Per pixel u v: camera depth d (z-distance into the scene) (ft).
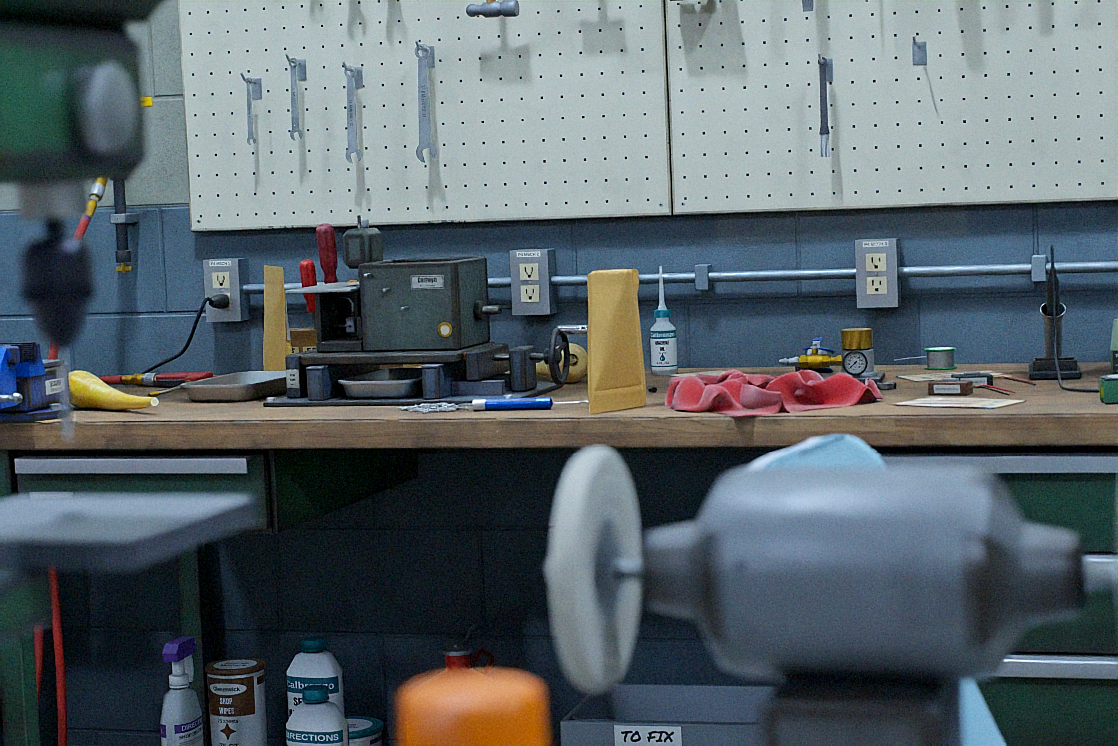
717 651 4.553
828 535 4.431
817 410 10.940
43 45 4.062
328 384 12.179
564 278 13.541
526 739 3.011
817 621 4.433
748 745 12.112
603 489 4.704
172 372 13.611
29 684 12.305
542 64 13.458
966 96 12.775
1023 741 10.738
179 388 13.184
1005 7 12.666
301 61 13.885
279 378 12.755
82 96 4.132
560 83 13.438
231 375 13.134
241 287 14.117
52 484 12.075
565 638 4.554
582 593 4.558
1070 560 4.414
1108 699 10.605
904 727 4.436
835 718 4.473
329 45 13.828
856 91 12.947
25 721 12.268
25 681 12.266
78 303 4.363
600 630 4.689
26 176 4.052
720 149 13.204
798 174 13.089
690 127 13.242
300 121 13.931
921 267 12.942
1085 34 12.558
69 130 4.146
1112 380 10.678
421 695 3.037
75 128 4.147
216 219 14.155
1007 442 10.497
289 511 11.934
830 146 13.020
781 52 13.047
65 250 4.330
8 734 12.302
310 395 12.134
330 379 12.206
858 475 4.535
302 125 13.930
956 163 12.827
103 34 4.303
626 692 13.141
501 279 13.655
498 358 12.227
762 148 13.133
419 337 12.111
